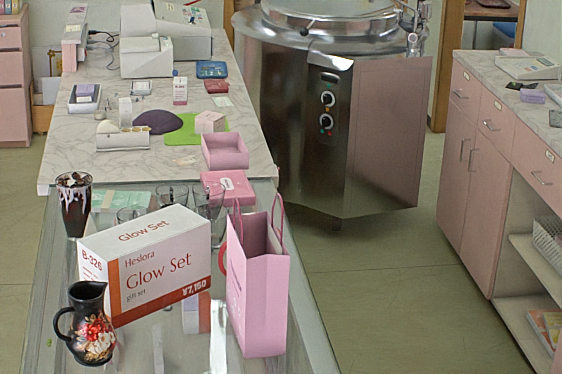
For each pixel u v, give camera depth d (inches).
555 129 113.22
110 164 95.93
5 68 181.49
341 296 140.53
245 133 105.30
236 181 90.75
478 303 139.46
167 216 71.77
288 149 152.84
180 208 73.15
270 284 63.00
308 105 147.99
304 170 153.24
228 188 89.19
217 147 100.83
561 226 129.94
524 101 122.27
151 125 104.16
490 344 129.02
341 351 126.92
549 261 121.21
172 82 119.68
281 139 152.73
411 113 147.97
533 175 116.18
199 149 100.47
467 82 139.46
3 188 171.42
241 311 64.66
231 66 128.80
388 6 155.57
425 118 149.50
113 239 67.93
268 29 150.34
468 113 139.73
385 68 142.34
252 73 152.41
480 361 125.07
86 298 63.34
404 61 143.13
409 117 148.16
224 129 105.11
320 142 148.99
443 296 141.22
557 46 140.45
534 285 134.00
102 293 61.58
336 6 153.58
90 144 100.83
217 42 140.06
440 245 156.77
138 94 113.20
